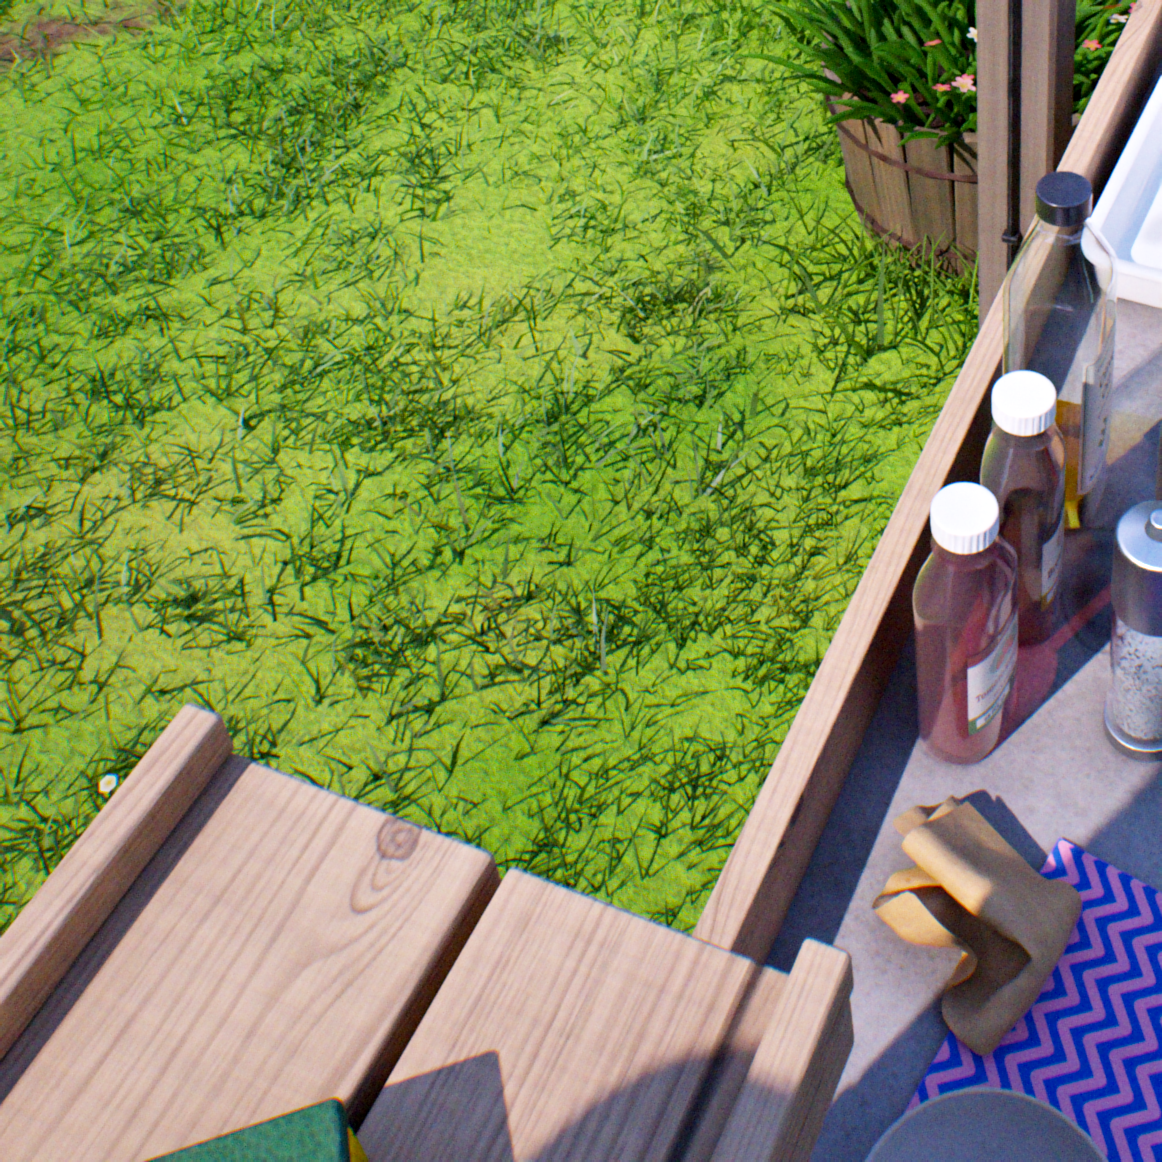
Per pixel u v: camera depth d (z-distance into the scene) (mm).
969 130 2973
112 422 2943
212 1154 355
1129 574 928
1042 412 987
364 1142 386
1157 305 1312
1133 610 942
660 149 3483
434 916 426
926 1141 823
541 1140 384
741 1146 366
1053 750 1029
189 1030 407
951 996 912
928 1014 912
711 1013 404
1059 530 1044
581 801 2355
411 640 2563
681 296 3100
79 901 418
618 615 2573
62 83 3763
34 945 409
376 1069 403
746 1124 369
